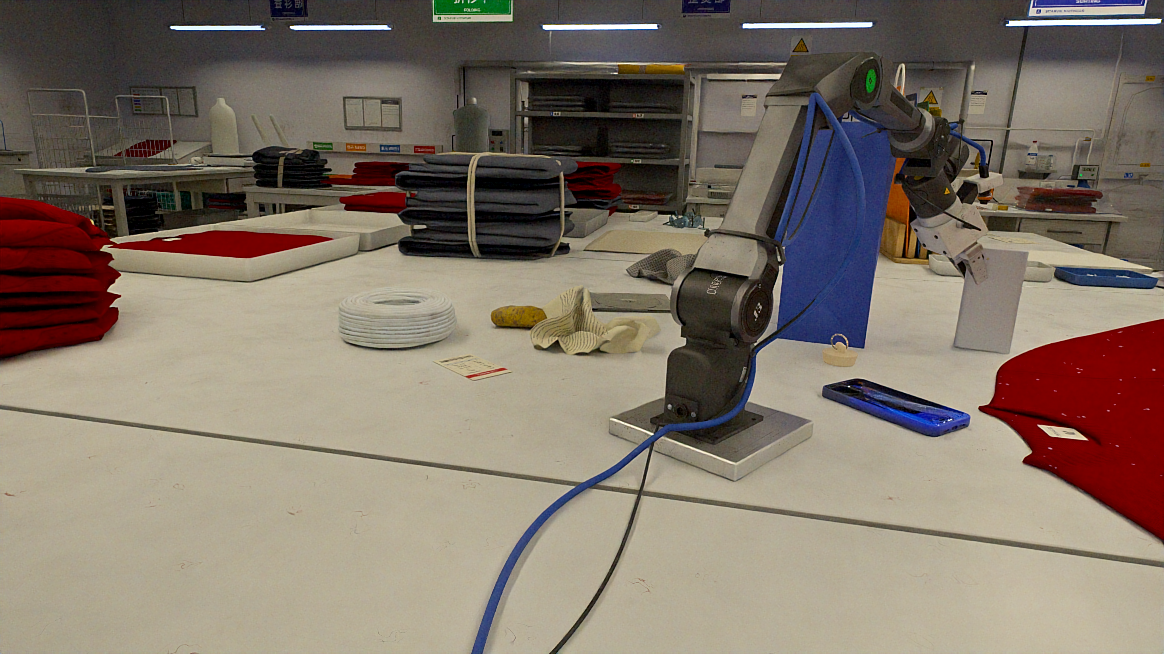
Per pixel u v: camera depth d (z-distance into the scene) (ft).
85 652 1.390
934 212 3.350
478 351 3.377
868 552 1.801
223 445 2.305
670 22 24.619
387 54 27.187
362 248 6.092
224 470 2.138
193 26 26.458
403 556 1.728
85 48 28.611
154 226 23.123
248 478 2.093
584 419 2.597
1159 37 21.608
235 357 3.190
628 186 17.416
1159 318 4.436
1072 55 22.210
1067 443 2.470
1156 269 23.088
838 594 1.630
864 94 2.481
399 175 5.767
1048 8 6.960
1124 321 4.333
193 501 1.957
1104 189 22.878
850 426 2.602
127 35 29.514
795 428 2.411
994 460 2.354
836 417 2.684
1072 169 22.772
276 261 4.937
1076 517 2.004
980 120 23.199
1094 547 1.856
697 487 2.112
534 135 17.643
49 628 1.454
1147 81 21.883
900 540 1.860
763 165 2.365
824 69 2.417
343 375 2.994
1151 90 21.969
